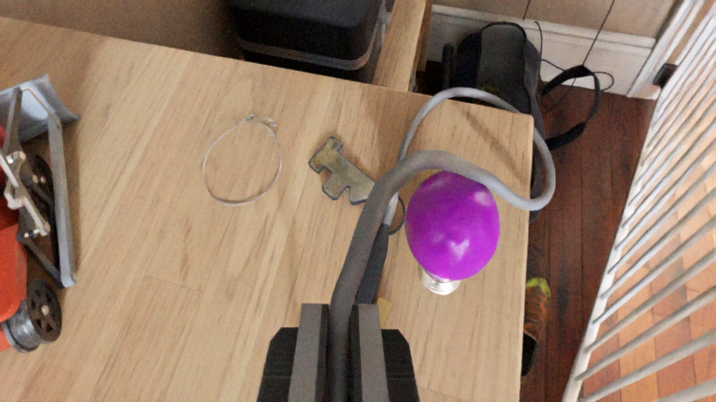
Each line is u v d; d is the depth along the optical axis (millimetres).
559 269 1147
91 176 306
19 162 241
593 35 1270
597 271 1138
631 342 743
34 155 286
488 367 234
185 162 306
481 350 238
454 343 241
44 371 247
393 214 269
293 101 325
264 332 250
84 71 352
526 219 271
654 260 1142
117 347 251
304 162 300
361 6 673
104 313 260
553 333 1076
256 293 260
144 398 237
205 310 257
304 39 703
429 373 234
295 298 257
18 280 228
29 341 236
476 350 238
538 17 1291
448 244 191
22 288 229
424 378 233
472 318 246
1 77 355
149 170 305
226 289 262
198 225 283
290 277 263
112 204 294
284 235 276
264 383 92
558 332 1076
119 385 241
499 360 235
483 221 192
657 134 1169
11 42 374
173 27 683
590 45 1291
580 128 1030
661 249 1154
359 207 282
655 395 1000
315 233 275
